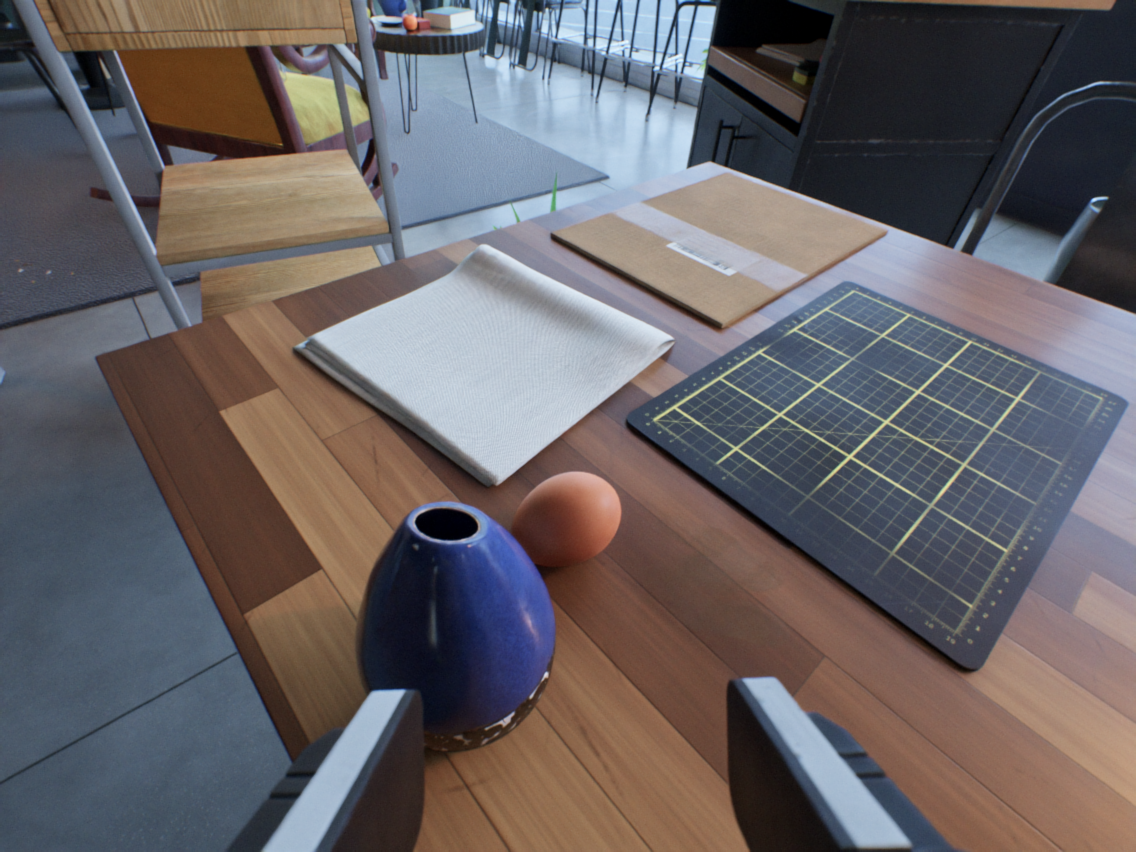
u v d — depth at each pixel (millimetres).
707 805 213
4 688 930
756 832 77
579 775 218
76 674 951
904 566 292
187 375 381
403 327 426
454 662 174
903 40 1180
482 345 415
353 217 1210
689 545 299
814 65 1564
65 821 804
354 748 71
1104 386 420
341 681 240
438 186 2565
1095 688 252
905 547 301
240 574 274
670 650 256
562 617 265
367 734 74
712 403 381
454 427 348
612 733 229
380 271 496
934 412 385
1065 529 318
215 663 976
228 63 1734
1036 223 2561
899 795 65
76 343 1614
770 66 1526
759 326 459
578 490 265
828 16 1723
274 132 1879
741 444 353
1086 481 347
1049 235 2504
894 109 1275
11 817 804
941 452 356
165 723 902
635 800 213
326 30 949
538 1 3989
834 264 546
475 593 171
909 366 423
